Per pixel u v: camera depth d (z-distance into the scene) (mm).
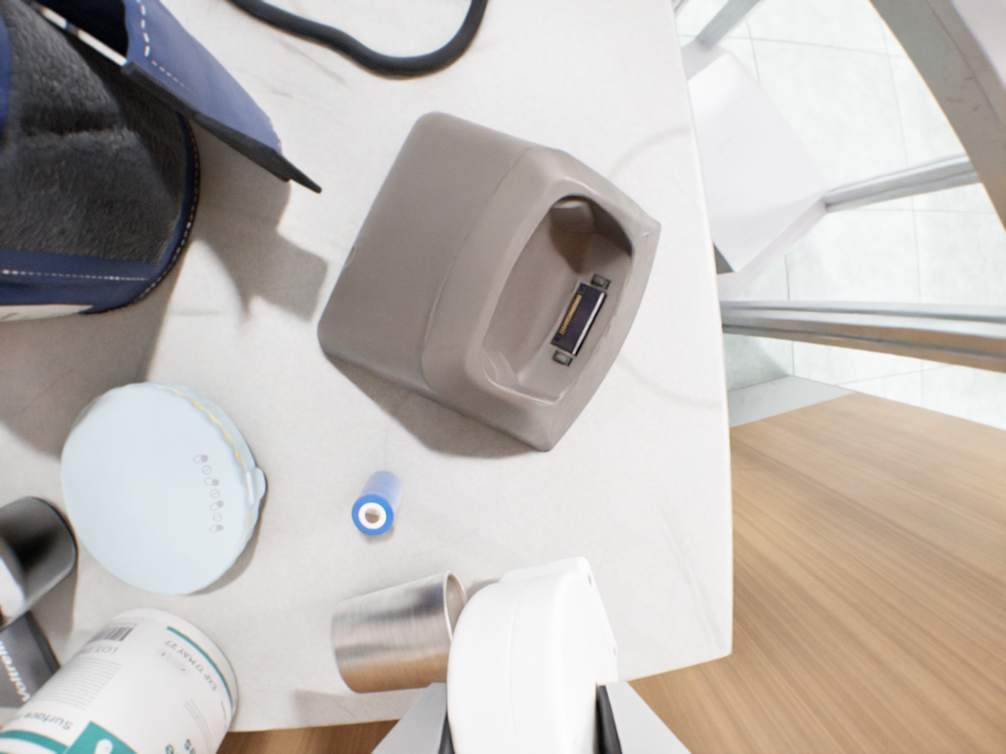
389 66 194
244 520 209
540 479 246
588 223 179
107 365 212
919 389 1209
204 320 214
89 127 121
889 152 1069
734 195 818
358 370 227
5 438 212
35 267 126
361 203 212
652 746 113
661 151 219
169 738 182
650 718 124
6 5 80
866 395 885
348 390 228
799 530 524
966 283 1163
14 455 214
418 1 194
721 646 278
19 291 130
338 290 200
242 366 221
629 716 125
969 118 231
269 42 190
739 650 381
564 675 120
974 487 490
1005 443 557
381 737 373
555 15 201
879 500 531
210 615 244
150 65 92
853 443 699
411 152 188
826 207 942
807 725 293
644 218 195
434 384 167
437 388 168
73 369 210
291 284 216
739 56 992
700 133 790
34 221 111
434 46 199
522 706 116
